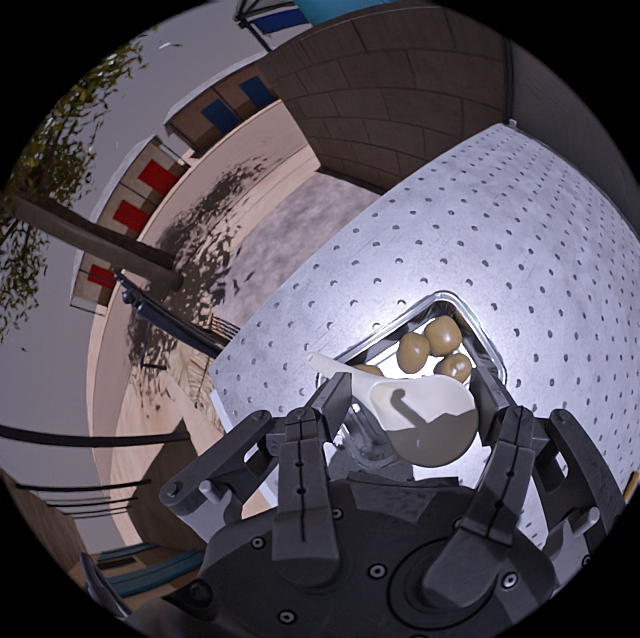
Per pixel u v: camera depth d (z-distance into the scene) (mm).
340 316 301
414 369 208
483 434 57
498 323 203
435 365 231
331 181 1634
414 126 586
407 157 851
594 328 106
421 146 691
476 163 244
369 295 289
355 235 322
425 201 281
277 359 329
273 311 355
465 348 218
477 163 243
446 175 271
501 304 205
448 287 243
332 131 1050
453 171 266
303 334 319
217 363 390
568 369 132
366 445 227
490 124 272
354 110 713
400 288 272
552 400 139
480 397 67
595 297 106
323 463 51
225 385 367
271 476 286
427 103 392
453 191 261
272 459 75
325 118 929
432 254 261
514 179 201
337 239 335
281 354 328
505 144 206
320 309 317
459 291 235
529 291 184
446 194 266
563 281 151
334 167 1577
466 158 256
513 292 198
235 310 1705
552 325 159
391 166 1038
